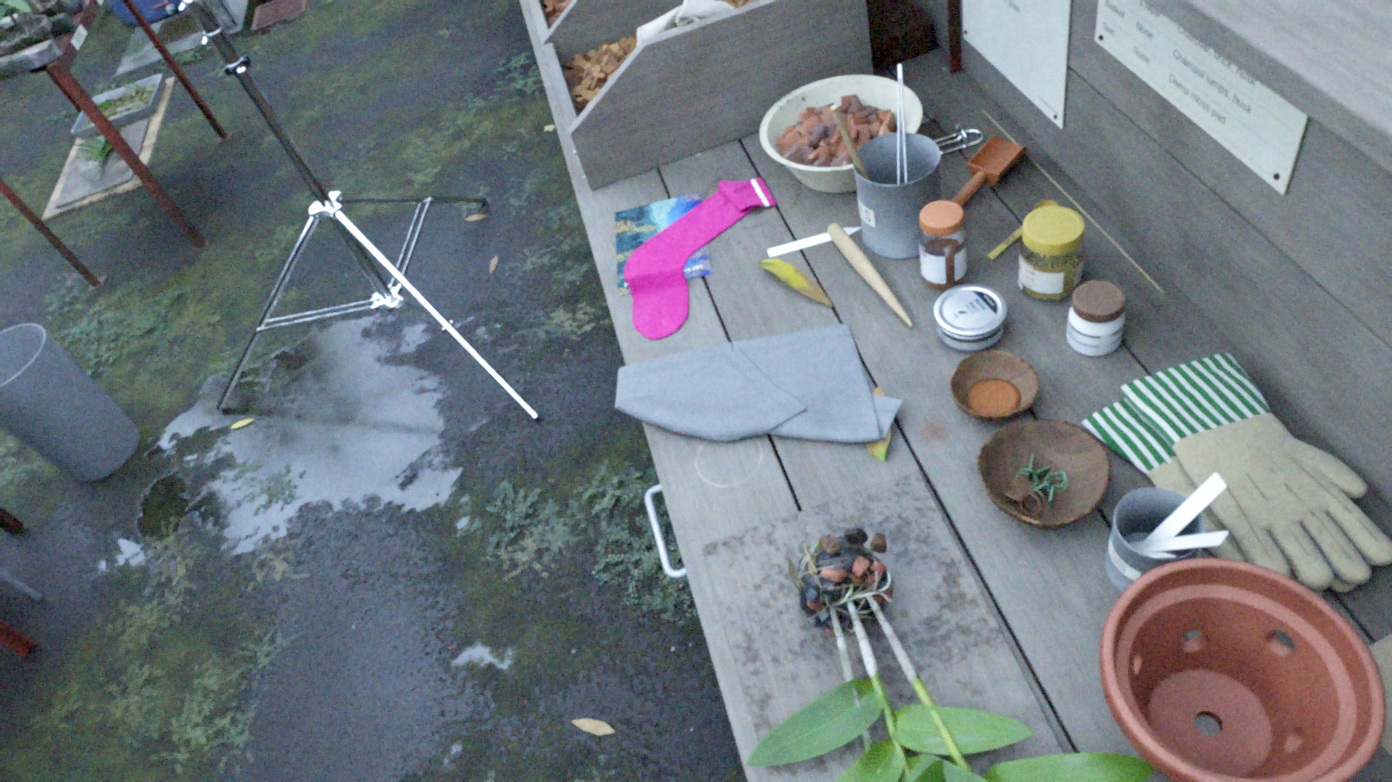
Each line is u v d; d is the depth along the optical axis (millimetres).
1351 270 734
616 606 1889
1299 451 810
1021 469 873
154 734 1929
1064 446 882
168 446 2529
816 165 1207
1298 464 801
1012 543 852
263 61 4121
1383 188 673
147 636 2108
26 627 2208
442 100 3481
